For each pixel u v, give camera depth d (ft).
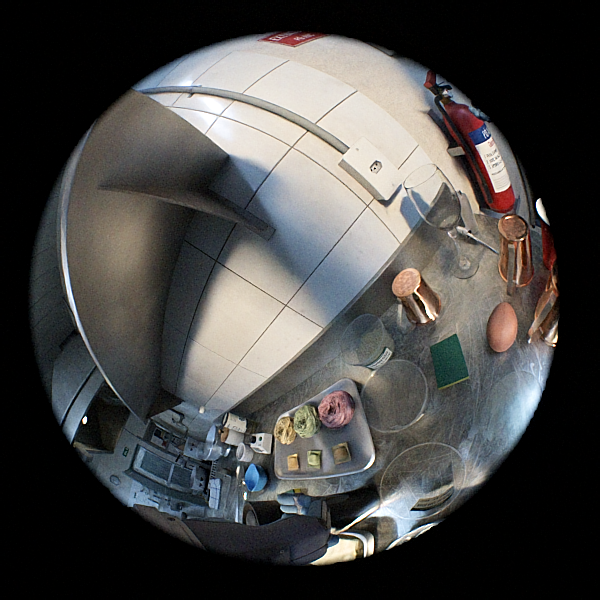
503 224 0.237
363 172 0.690
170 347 1.580
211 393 2.073
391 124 0.548
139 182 0.307
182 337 1.483
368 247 1.058
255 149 0.727
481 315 0.475
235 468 1.455
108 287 0.412
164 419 4.037
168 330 1.443
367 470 0.521
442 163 0.637
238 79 0.336
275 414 1.702
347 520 0.174
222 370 1.728
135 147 0.171
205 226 0.970
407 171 0.743
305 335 1.438
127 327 0.693
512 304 0.276
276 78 0.370
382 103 0.452
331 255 1.094
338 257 1.100
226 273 1.150
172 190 0.494
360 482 0.476
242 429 1.736
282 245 1.060
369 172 0.686
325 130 0.611
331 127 0.637
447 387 0.498
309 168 0.806
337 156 0.753
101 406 2.125
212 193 0.844
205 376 1.826
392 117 0.506
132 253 0.510
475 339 0.466
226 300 1.261
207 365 1.696
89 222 0.174
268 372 1.712
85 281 0.247
